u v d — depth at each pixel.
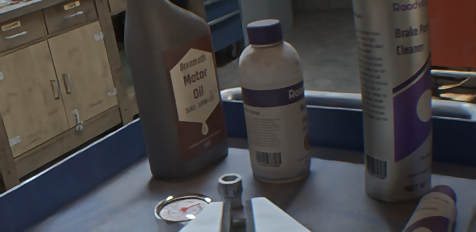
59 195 0.635
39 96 2.849
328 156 0.588
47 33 2.830
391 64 0.417
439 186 0.417
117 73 3.171
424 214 0.388
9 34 2.677
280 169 0.554
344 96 0.631
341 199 0.501
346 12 5.154
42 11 2.783
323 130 0.597
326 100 0.647
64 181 0.637
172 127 0.600
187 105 0.599
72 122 3.012
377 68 0.428
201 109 0.612
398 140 0.441
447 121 0.481
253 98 0.539
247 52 0.535
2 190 2.832
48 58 2.849
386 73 0.424
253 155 0.574
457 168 0.486
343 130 0.578
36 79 2.821
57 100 2.926
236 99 0.747
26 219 0.610
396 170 0.453
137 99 0.616
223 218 0.137
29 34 2.751
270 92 0.524
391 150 0.449
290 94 0.523
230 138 0.702
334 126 0.584
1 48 2.661
